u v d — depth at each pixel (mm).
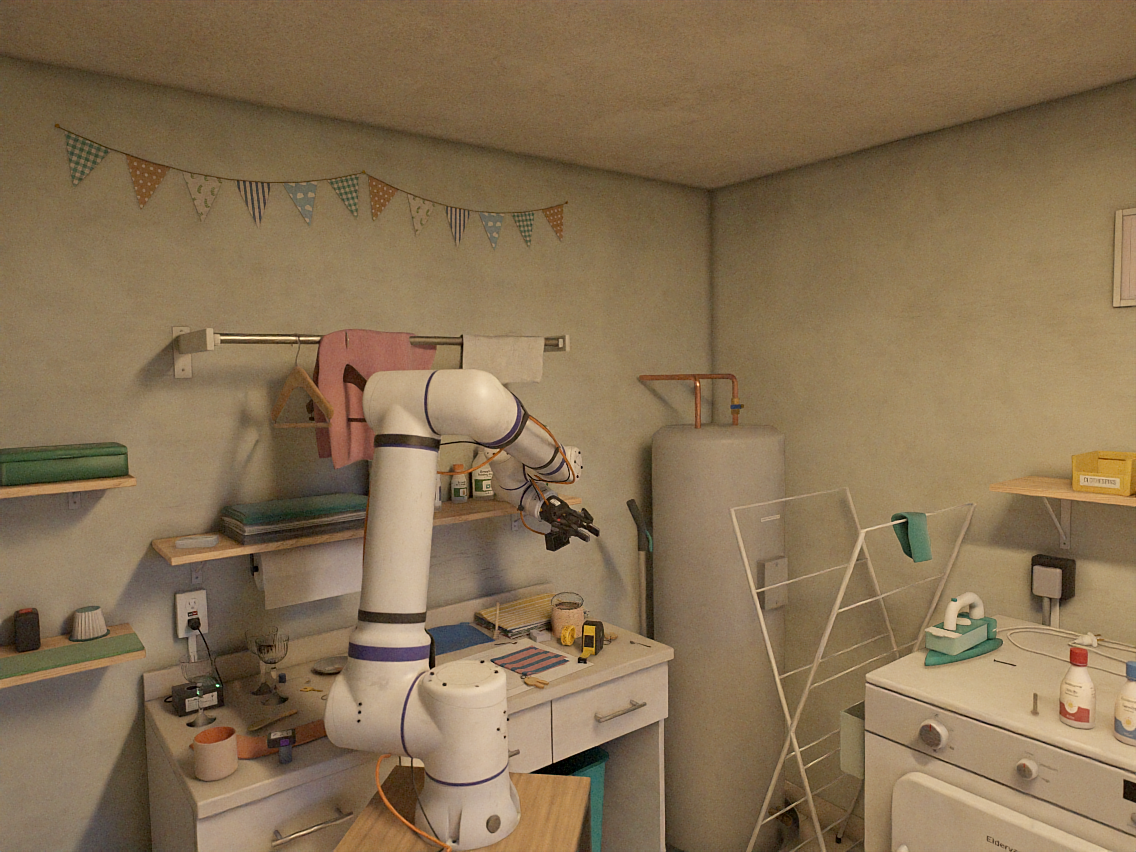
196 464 2002
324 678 2048
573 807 1493
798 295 2833
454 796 1378
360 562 2101
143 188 1899
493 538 2569
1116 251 2026
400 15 1563
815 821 2103
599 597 2864
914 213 2469
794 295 2847
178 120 1944
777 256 2898
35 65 1761
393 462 1514
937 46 1763
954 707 1649
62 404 1819
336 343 1910
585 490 2802
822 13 1588
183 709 1830
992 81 1988
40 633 1811
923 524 2086
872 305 2602
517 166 2567
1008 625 2131
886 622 2552
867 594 2675
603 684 2101
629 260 2887
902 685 1746
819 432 2794
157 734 1786
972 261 2334
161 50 1709
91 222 1839
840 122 2299
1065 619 2183
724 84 1975
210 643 2041
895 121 2299
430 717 1388
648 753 2313
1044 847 1479
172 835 1695
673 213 3017
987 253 2298
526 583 2659
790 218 2843
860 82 1978
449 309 2434
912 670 1829
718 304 3141
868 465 2645
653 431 2999
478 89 1978
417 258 2359
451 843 1367
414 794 1549
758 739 2617
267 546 1877
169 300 1948
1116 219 2022
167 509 1965
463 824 1366
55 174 1792
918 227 2461
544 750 1987
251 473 2087
